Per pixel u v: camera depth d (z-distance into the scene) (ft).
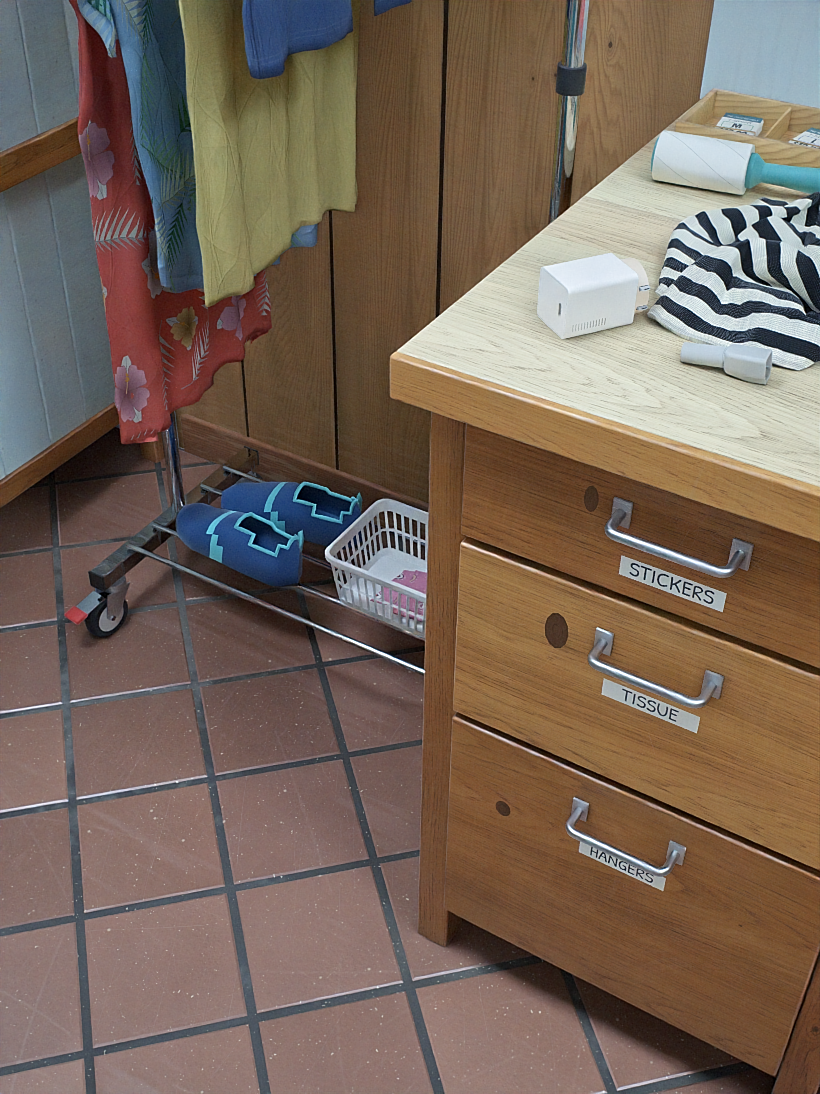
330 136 5.994
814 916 4.341
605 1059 5.352
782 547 3.623
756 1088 5.258
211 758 6.594
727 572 3.627
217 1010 5.503
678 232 4.347
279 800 6.381
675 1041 5.413
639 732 4.308
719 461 3.483
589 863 4.813
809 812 4.102
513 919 5.258
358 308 7.242
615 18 5.613
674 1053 5.371
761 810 4.207
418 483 7.723
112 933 5.789
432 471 4.240
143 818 6.288
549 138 6.079
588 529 3.956
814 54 5.189
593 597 4.094
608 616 4.103
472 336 3.980
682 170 4.756
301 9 4.855
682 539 3.790
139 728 6.740
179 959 5.691
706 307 4.014
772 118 5.242
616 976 5.100
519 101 6.058
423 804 5.251
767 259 4.017
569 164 4.992
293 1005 5.531
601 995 5.574
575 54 4.733
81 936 5.783
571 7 4.639
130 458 8.594
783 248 3.989
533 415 3.722
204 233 5.335
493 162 6.302
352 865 6.093
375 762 6.576
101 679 7.012
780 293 3.958
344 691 6.959
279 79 5.409
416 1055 5.354
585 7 4.639
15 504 8.199
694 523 3.736
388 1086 5.249
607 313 3.968
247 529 7.149
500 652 4.453
